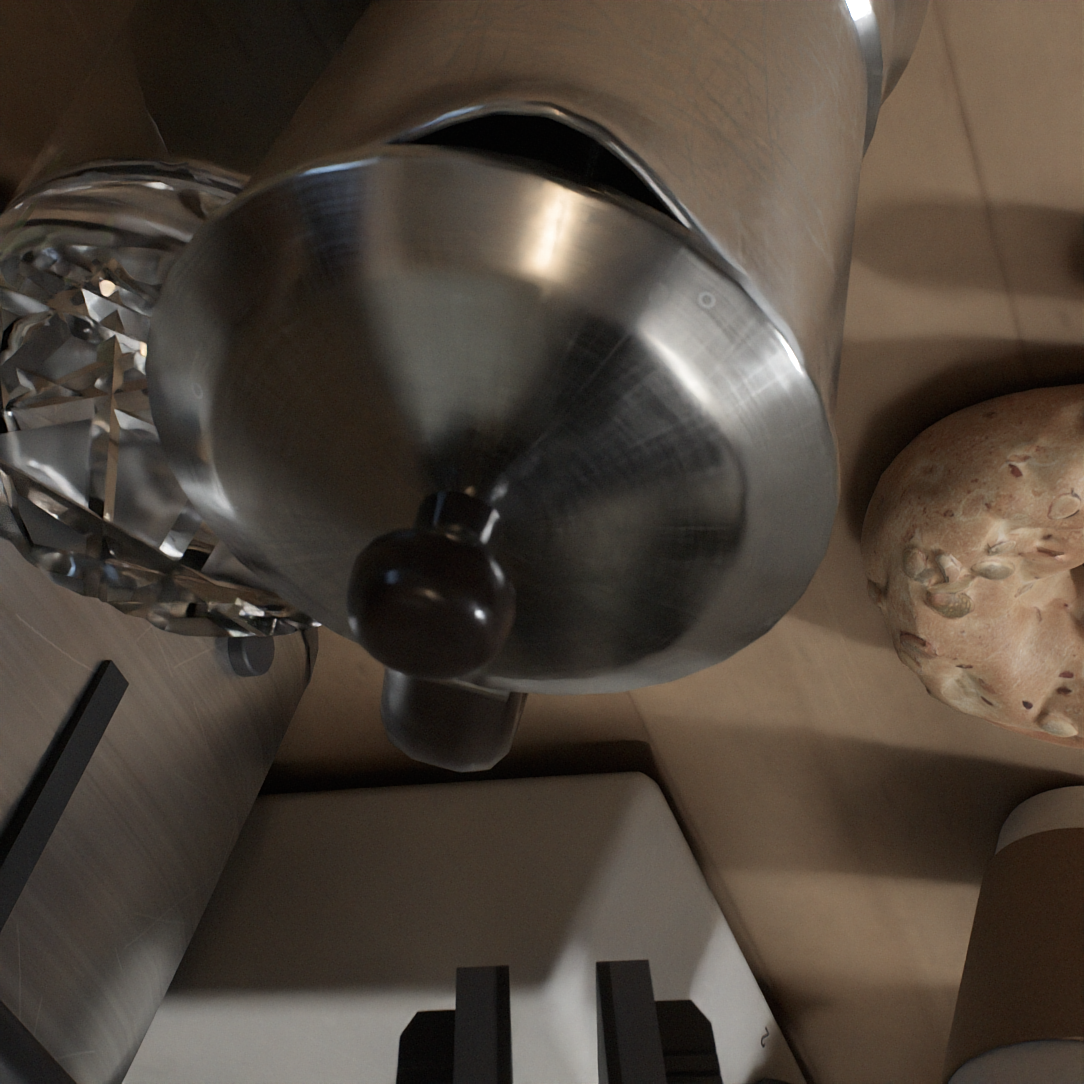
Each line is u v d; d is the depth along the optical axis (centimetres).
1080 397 35.1
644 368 18.6
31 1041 31.0
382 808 48.4
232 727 41.3
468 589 18.6
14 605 35.4
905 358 37.1
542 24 20.3
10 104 37.8
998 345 36.4
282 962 45.9
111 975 37.2
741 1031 50.3
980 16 31.9
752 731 45.9
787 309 19.3
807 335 19.6
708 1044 23.3
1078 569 38.8
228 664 41.3
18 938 34.8
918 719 44.3
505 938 43.9
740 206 19.4
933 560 36.5
